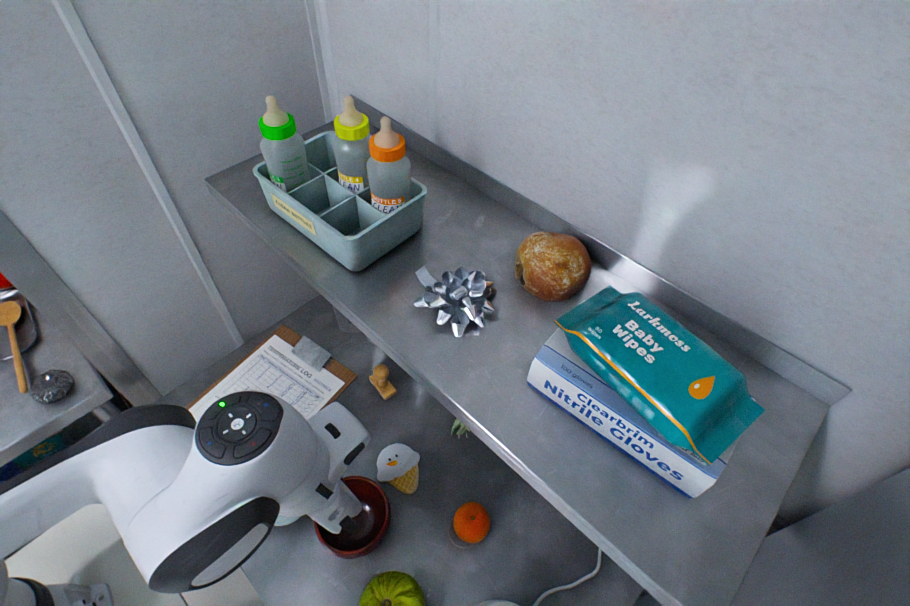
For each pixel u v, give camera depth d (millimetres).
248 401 426
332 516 584
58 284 770
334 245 638
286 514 520
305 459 457
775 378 571
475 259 681
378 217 657
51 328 1082
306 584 786
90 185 725
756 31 415
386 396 987
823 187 442
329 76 910
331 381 1019
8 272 709
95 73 651
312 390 1004
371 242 635
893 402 503
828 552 506
